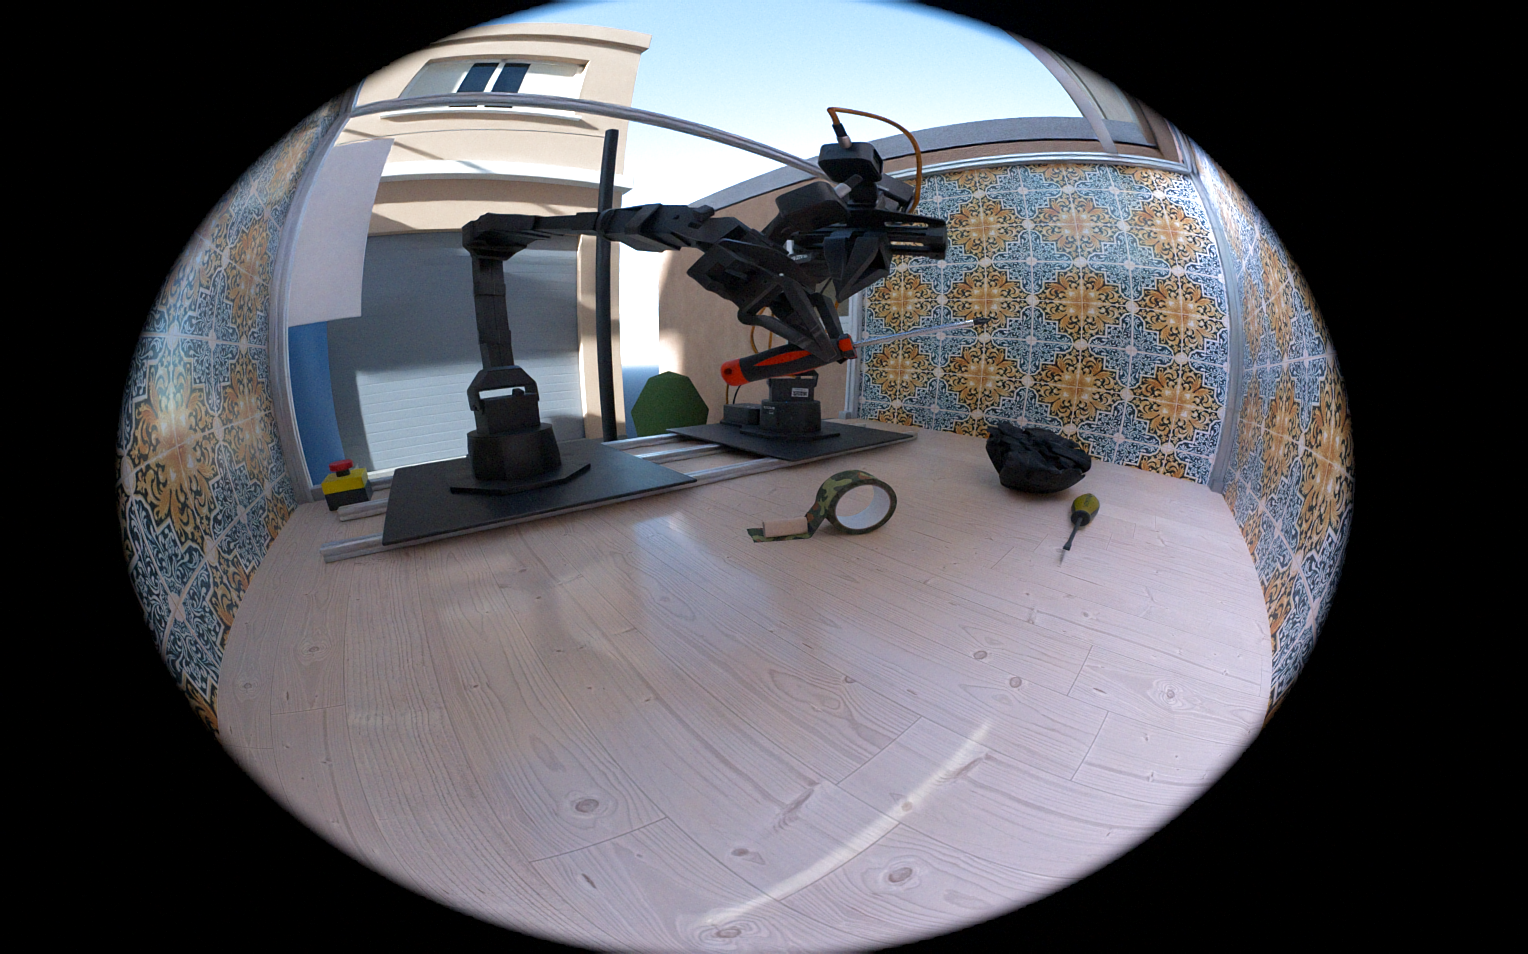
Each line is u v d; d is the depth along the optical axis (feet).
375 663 0.664
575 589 1.075
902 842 0.342
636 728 0.610
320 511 1.520
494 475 1.732
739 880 0.294
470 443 1.711
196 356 0.562
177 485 0.482
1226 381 1.613
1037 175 2.070
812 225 0.985
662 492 1.886
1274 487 0.833
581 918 0.173
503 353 1.738
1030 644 0.779
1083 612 0.865
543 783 0.458
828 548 1.339
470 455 1.737
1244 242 0.726
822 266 2.007
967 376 3.265
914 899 0.209
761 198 7.267
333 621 0.772
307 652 0.623
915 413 3.753
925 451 2.756
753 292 0.954
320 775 0.292
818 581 1.134
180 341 0.424
